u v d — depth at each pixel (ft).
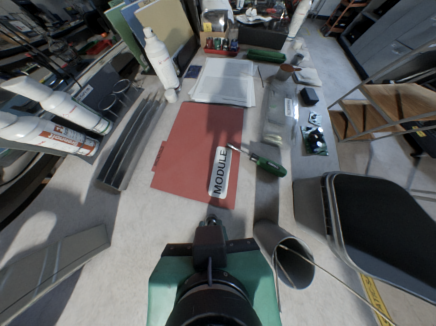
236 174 0.833
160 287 0.217
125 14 0.863
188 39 1.514
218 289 0.177
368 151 3.223
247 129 1.013
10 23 3.531
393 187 0.437
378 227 0.462
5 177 0.958
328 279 0.521
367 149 3.257
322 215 0.472
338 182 0.658
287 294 0.510
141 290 0.554
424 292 0.316
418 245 0.384
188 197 0.784
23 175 0.957
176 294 0.213
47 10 4.569
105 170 0.889
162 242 0.675
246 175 0.838
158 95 1.302
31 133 0.567
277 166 0.759
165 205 0.781
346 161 3.162
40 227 0.732
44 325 0.530
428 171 2.822
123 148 0.957
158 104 1.211
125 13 0.860
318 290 0.507
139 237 0.691
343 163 3.146
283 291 0.517
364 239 0.492
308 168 0.819
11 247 0.692
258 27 1.431
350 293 0.496
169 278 0.230
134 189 0.842
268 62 1.460
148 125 1.101
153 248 0.659
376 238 0.462
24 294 0.377
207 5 1.854
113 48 1.521
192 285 0.200
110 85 1.169
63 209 0.785
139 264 0.617
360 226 0.521
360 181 0.538
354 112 3.038
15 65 4.195
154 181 0.849
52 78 1.899
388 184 0.447
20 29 3.663
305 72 1.255
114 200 0.809
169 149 0.963
